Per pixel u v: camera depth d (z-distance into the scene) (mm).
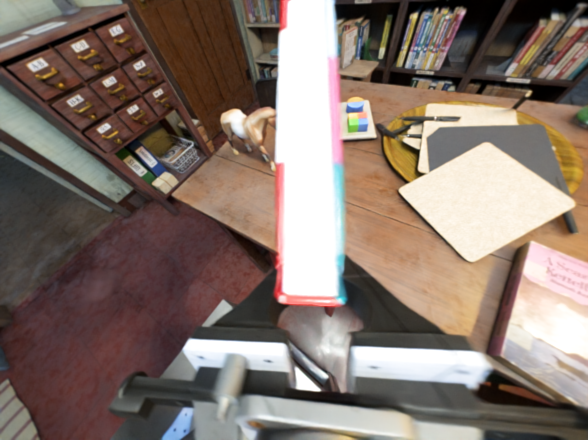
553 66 994
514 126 410
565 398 215
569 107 480
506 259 320
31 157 1007
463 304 295
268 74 1983
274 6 1496
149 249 1323
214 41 1570
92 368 985
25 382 993
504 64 1098
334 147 77
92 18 761
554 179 352
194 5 1359
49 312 1179
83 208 1636
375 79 1655
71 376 979
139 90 972
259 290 114
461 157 403
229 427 69
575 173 368
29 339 1108
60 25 751
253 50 1855
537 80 1039
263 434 75
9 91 873
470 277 313
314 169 79
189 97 1567
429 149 428
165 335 1020
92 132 883
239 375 69
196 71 1541
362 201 417
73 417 889
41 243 1490
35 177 1988
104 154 959
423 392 67
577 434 59
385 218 389
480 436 65
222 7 1520
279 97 88
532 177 357
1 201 1849
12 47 645
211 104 1758
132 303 1137
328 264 70
